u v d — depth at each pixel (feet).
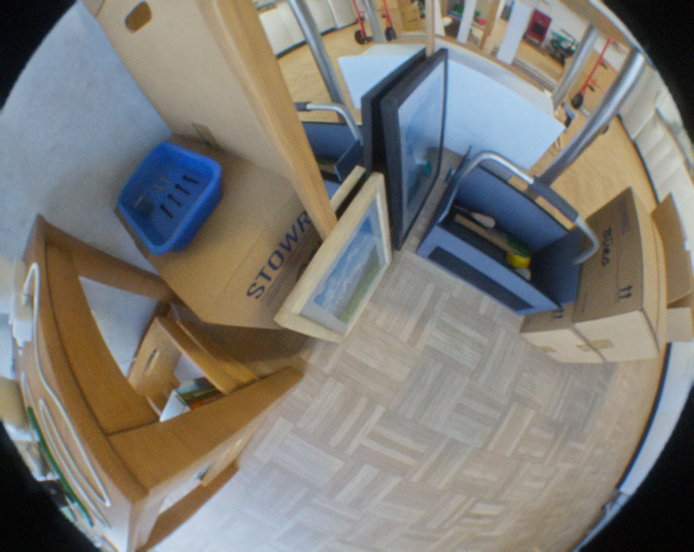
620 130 2.919
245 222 0.815
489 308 1.724
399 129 0.888
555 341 1.267
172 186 0.898
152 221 0.849
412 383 1.604
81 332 0.385
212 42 0.321
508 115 1.325
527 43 4.416
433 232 1.457
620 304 0.585
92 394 0.268
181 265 0.783
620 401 1.041
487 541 0.809
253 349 1.744
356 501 1.289
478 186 1.666
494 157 1.002
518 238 1.825
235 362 1.628
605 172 2.162
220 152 0.940
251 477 1.385
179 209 0.851
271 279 1.078
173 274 0.774
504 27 5.100
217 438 0.479
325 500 1.304
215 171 0.740
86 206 0.760
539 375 1.485
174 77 0.502
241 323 1.006
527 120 1.227
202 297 0.741
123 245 1.161
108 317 1.187
